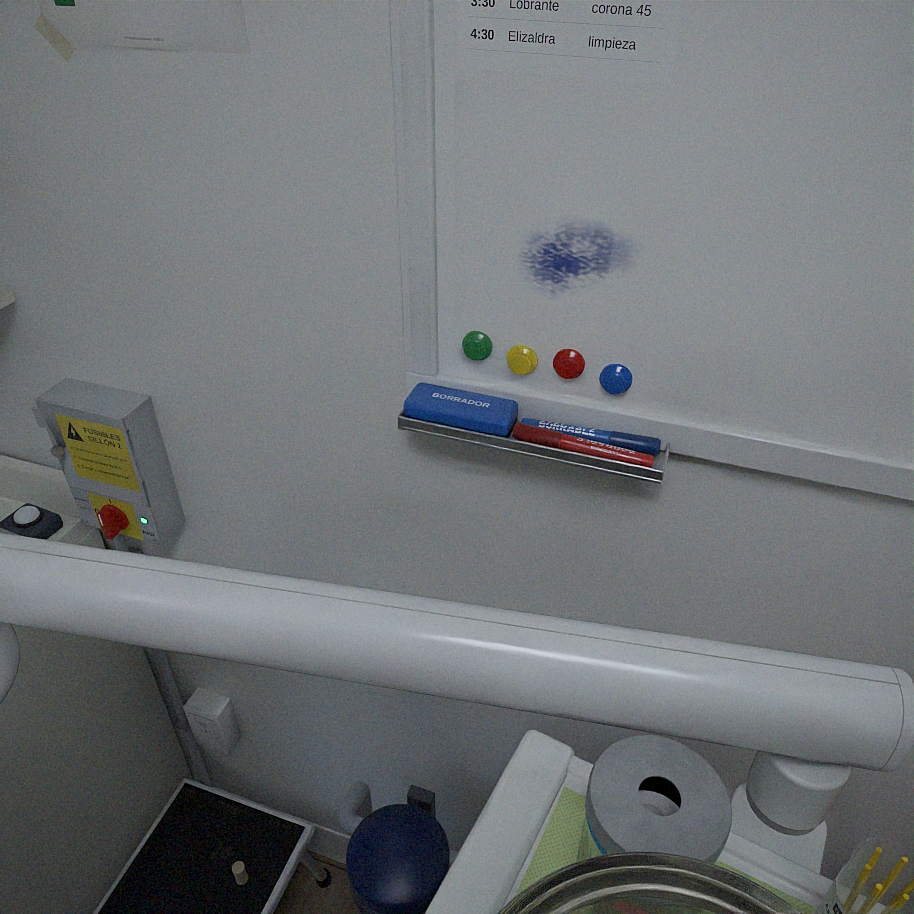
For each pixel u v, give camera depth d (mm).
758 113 558
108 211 824
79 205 833
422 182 666
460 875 456
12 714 1072
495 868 459
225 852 1379
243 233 783
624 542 850
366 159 692
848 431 676
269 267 796
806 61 531
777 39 529
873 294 603
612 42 563
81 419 955
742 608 848
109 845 1352
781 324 641
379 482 924
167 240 820
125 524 1047
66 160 804
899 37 506
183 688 1397
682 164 595
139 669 1329
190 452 1009
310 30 643
